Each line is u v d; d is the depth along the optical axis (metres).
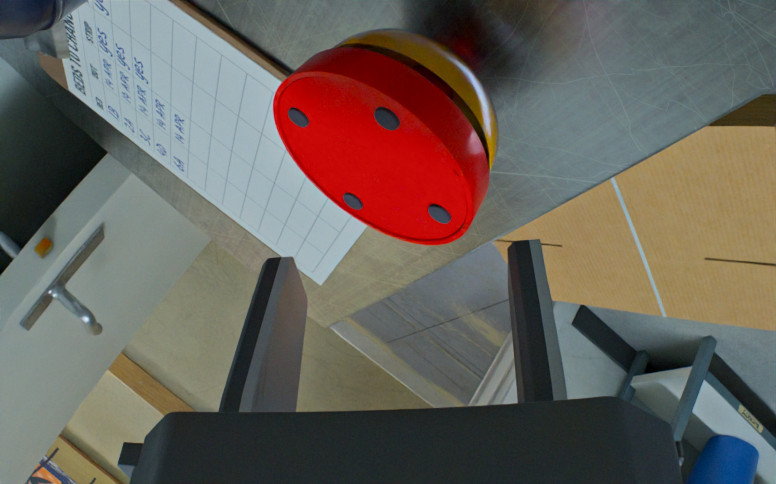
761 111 1.079
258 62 0.324
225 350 3.234
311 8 0.274
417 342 3.162
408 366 3.522
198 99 0.391
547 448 0.112
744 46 0.172
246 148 0.406
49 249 0.635
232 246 0.588
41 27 0.174
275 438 0.121
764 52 0.169
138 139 0.503
